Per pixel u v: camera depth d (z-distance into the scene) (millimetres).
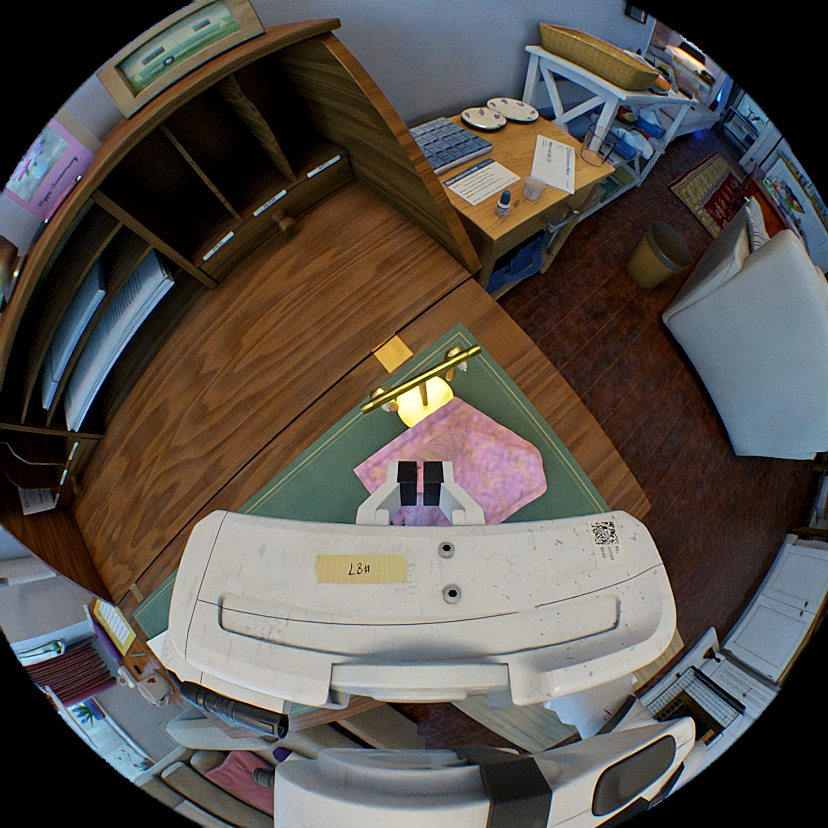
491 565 103
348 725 663
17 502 202
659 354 1036
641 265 963
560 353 1068
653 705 765
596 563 98
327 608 90
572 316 1079
